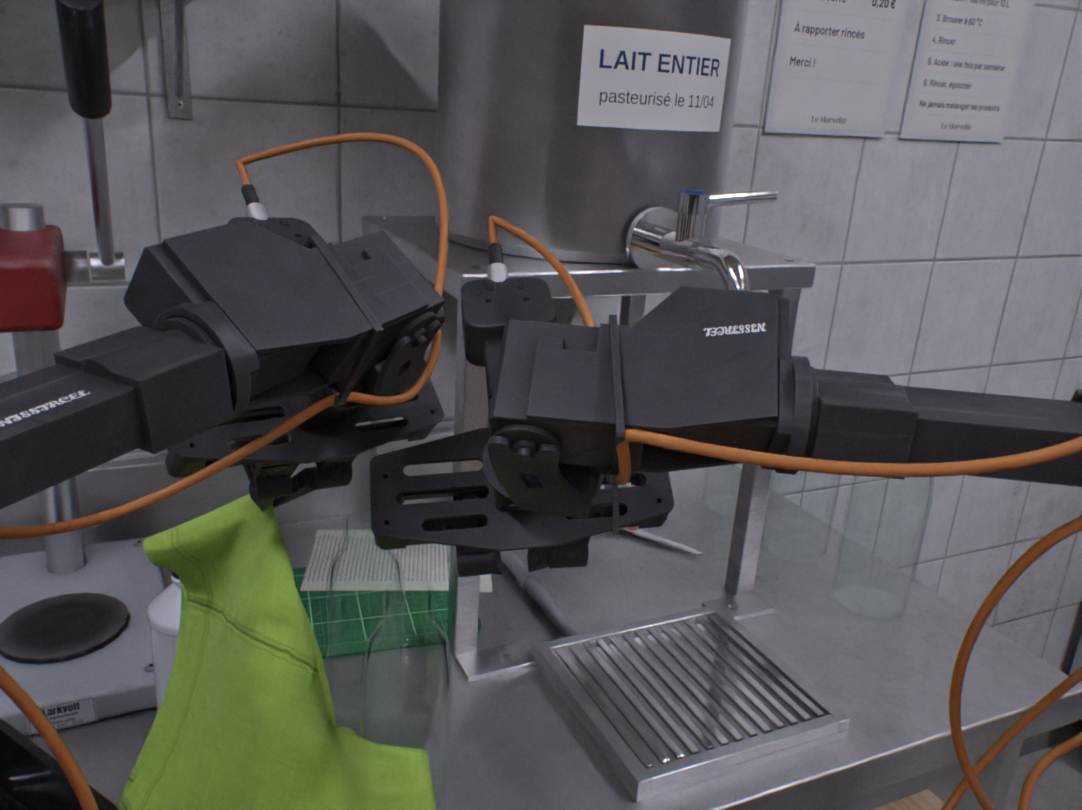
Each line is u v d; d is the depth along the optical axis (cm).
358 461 114.8
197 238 34.2
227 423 47.7
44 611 86.1
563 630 92.3
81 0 58.4
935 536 176.9
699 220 76.2
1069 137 156.1
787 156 132.4
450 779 73.5
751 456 30.1
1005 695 89.1
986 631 99.8
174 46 94.4
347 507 116.3
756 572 108.9
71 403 27.9
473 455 45.6
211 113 98.3
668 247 78.3
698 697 82.4
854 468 29.2
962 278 156.4
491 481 41.3
